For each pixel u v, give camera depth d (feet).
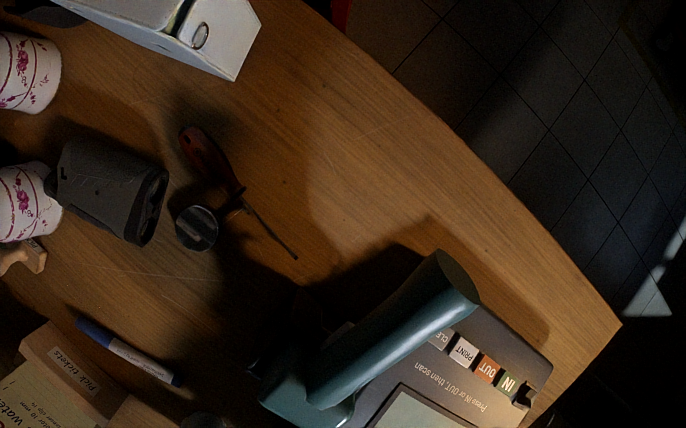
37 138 0.843
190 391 1.026
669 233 4.375
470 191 0.977
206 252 0.949
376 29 3.582
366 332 0.601
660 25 3.775
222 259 0.956
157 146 0.888
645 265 4.423
